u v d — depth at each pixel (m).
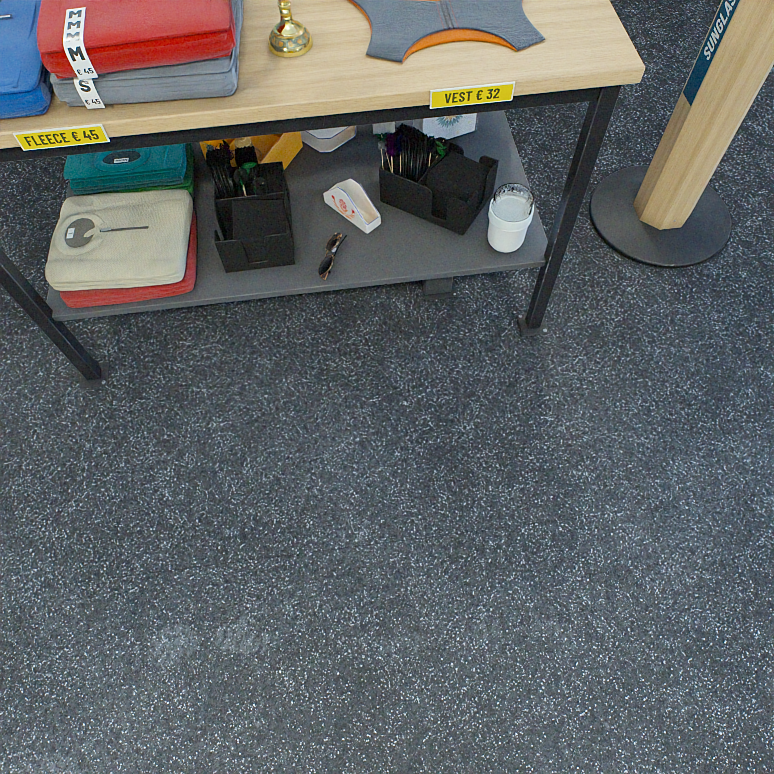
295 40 1.035
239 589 1.378
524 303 1.744
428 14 1.089
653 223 1.827
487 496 1.468
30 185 2.032
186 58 0.931
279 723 1.246
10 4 1.051
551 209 1.918
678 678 1.267
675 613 1.329
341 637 1.323
